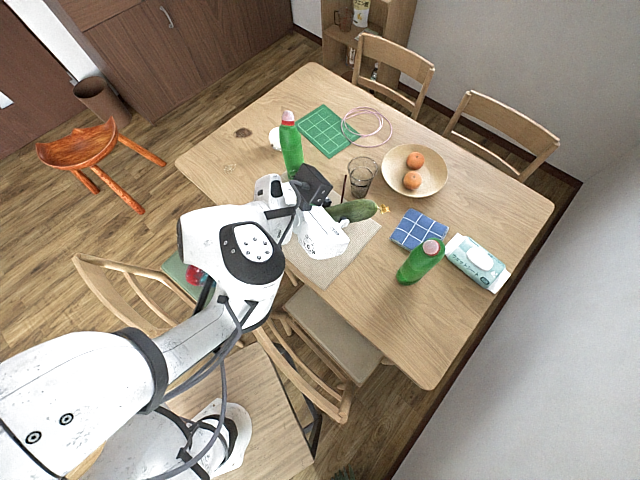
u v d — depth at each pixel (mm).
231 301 398
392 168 1026
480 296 840
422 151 1037
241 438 735
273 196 470
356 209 582
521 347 1032
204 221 399
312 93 1197
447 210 959
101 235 1724
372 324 813
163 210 1788
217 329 414
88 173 1916
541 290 1215
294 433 784
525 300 1281
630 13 1154
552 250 1420
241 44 2166
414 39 1838
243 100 2171
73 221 1767
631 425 521
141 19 1612
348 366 1009
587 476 525
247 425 775
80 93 1894
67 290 1589
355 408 1334
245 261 363
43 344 240
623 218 1054
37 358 224
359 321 816
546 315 1039
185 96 2086
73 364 229
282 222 471
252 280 365
